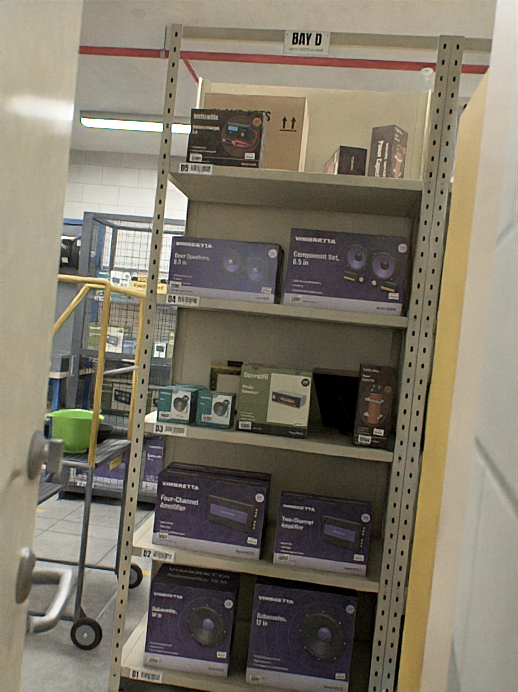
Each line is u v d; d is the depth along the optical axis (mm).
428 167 1942
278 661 2060
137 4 3343
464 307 767
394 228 2406
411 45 1944
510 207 546
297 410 2043
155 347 4127
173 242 2071
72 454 2480
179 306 2343
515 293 467
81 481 4108
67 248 4376
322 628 2046
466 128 1005
